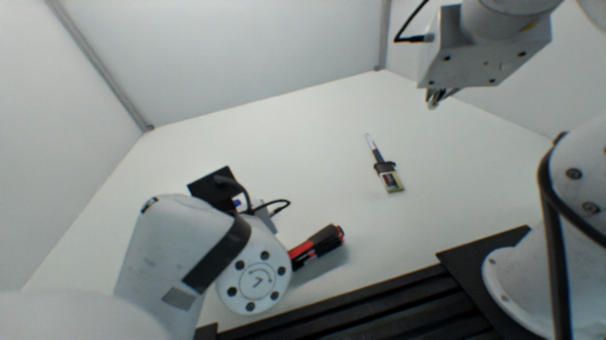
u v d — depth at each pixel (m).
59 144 0.704
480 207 0.458
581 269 0.202
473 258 0.342
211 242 0.175
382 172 0.572
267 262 0.191
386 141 0.703
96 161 0.827
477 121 0.696
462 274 0.327
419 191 0.521
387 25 1.101
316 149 0.742
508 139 0.604
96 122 0.878
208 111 1.206
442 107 0.803
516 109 0.638
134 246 0.164
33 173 0.608
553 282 0.145
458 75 0.274
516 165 0.527
